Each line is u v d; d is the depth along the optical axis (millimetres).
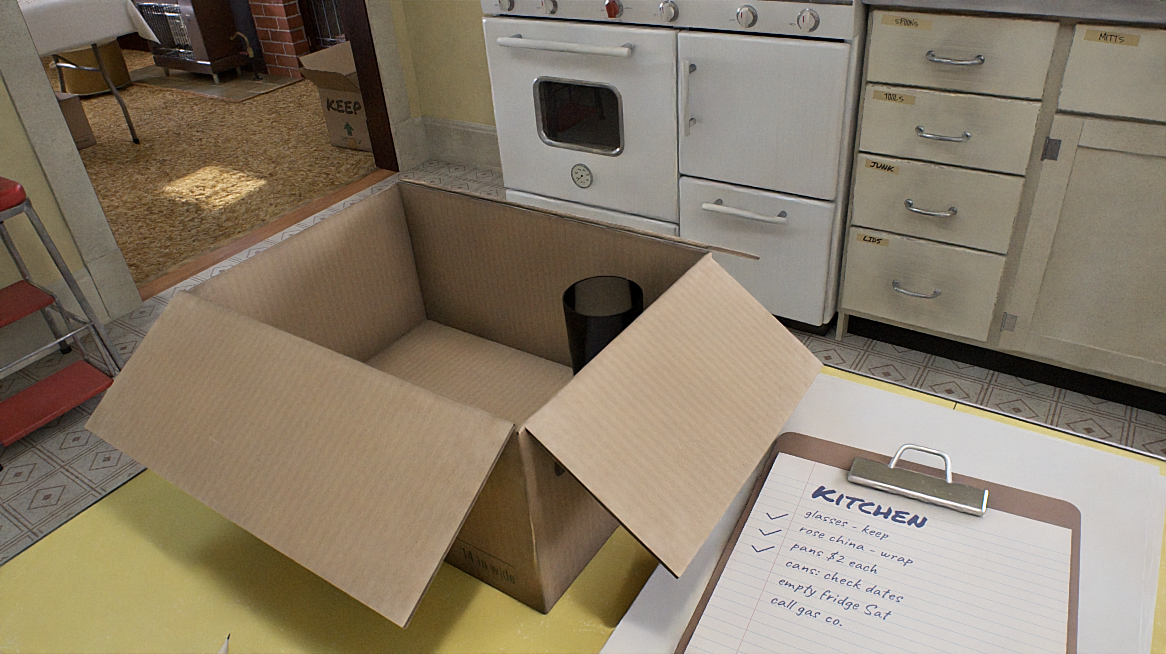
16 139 2193
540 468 510
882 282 1949
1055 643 494
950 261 1826
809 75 1739
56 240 2350
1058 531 568
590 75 2058
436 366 838
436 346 870
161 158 3859
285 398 553
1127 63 1448
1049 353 1799
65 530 678
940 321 1912
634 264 702
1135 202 1559
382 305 855
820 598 537
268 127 4135
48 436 2046
